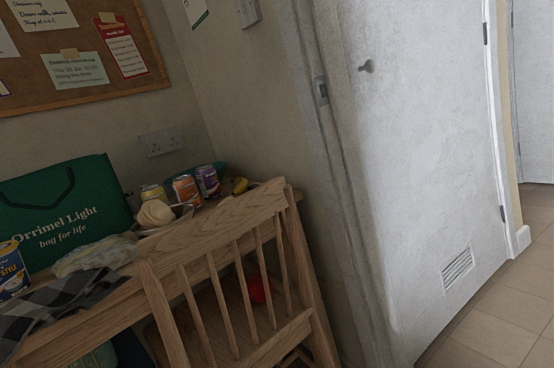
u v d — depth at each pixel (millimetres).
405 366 1066
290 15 764
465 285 1371
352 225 903
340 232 909
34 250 891
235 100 1126
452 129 1264
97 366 850
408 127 1110
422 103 1146
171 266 632
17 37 1054
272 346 827
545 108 2016
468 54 1285
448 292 1295
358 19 941
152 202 830
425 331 1220
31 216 882
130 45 1215
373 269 946
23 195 871
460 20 1235
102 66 1169
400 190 1105
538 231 1725
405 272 1142
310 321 904
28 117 1079
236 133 1208
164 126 1303
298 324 871
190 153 1368
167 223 812
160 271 623
